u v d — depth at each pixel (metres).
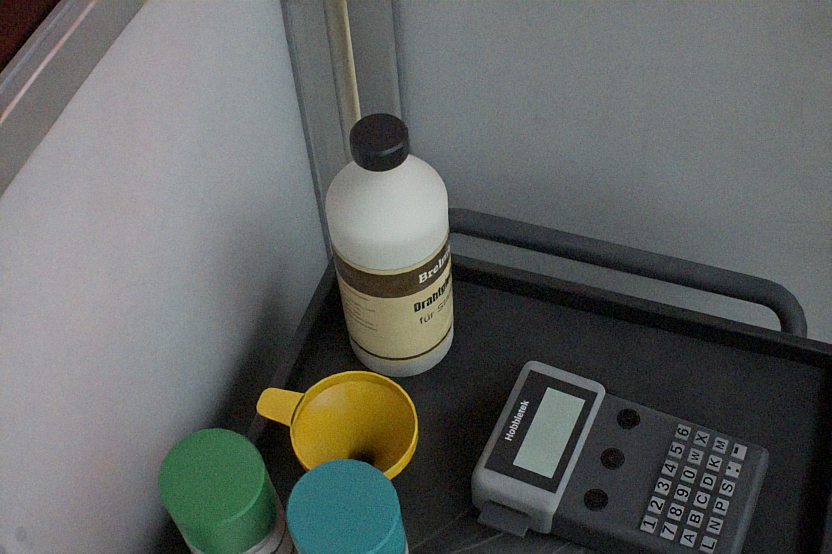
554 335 0.881
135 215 0.722
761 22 0.817
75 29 0.566
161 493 0.581
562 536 0.763
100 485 0.754
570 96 0.954
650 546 0.718
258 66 0.860
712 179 0.976
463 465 0.812
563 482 0.743
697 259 1.072
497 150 1.043
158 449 0.841
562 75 0.937
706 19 0.834
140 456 0.811
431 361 0.856
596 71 0.920
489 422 0.834
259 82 0.870
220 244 0.873
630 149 0.982
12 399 0.617
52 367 0.657
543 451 0.755
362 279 0.760
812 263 1.017
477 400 0.847
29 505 0.659
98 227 0.677
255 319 0.987
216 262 0.873
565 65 0.927
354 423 0.772
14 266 0.591
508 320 0.892
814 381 0.842
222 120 0.820
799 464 0.796
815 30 0.803
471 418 0.837
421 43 0.962
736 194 0.980
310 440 0.749
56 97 0.565
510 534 0.748
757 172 0.948
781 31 0.816
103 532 0.773
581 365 0.862
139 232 0.733
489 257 1.185
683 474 0.744
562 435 0.762
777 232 1.001
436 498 0.795
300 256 1.067
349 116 1.056
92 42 0.586
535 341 0.879
